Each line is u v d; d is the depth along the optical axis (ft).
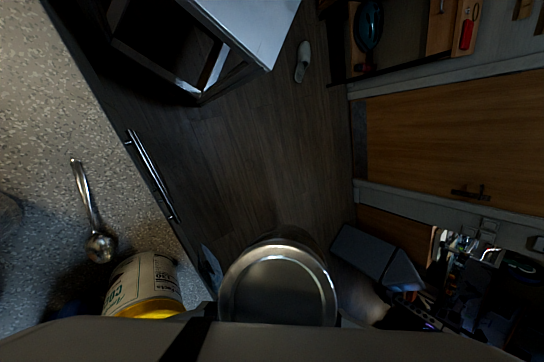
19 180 0.662
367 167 6.194
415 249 6.062
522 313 8.343
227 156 4.021
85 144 0.734
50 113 0.666
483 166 3.936
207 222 4.109
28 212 0.691
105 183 0.794
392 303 10.325
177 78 2.849
